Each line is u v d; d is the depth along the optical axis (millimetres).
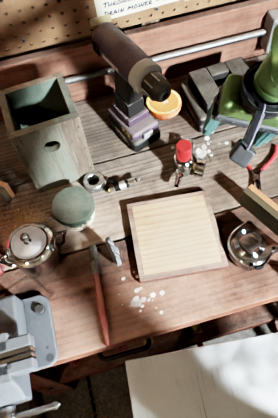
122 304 745
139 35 878
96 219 834
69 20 800
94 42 758
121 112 868
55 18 789
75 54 876
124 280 767
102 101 986
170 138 919
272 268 758
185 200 823
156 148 909
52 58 870
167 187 858
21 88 763
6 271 800
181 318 726
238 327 1312
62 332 729
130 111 841
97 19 813
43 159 784
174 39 913
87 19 809
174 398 679
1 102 749
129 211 820
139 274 755
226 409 665
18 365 588
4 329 654
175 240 782
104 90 989
